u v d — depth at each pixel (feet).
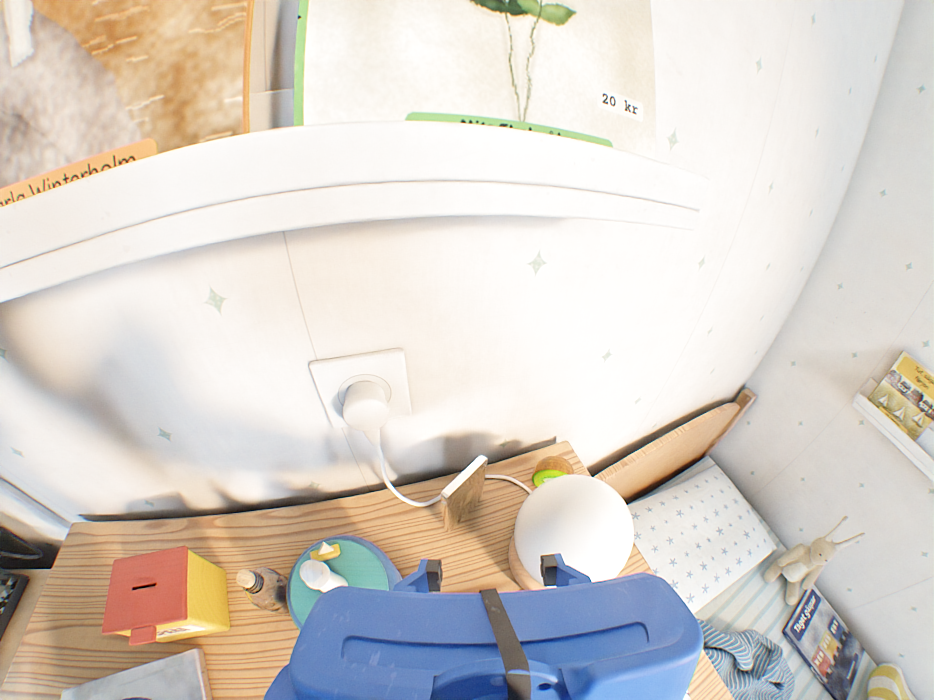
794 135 0.904
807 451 2.045
